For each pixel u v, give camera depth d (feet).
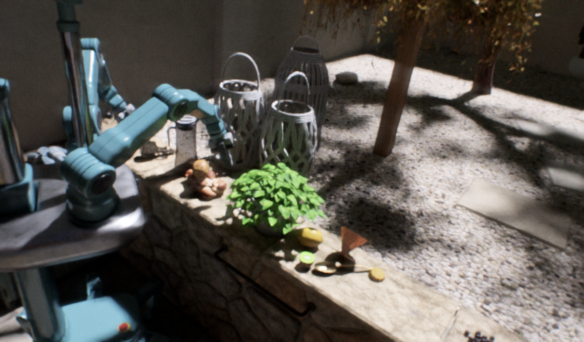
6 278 5.756
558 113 10.949
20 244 3.327
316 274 4.304
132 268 7.185
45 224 3.560
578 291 4.716
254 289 4.989
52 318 4.433
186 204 5.194
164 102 3.758
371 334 3.958
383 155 7.425
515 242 5.500
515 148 8.467
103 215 3.634
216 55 9.086
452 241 5.326
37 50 6.100
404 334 3.717
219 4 8.521
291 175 4.598
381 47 15.940
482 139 8.709
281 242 4.721
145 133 3.631
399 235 5.292
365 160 7.239
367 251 4.894
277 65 11.288
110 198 3.596
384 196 6.200
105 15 6.760
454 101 10.958
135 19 7.240
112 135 3.454
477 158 7.823
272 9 10.200
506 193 6.626
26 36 5.902
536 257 5.242
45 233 3.463
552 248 5.468
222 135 4.878
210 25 8.741
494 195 6.527
